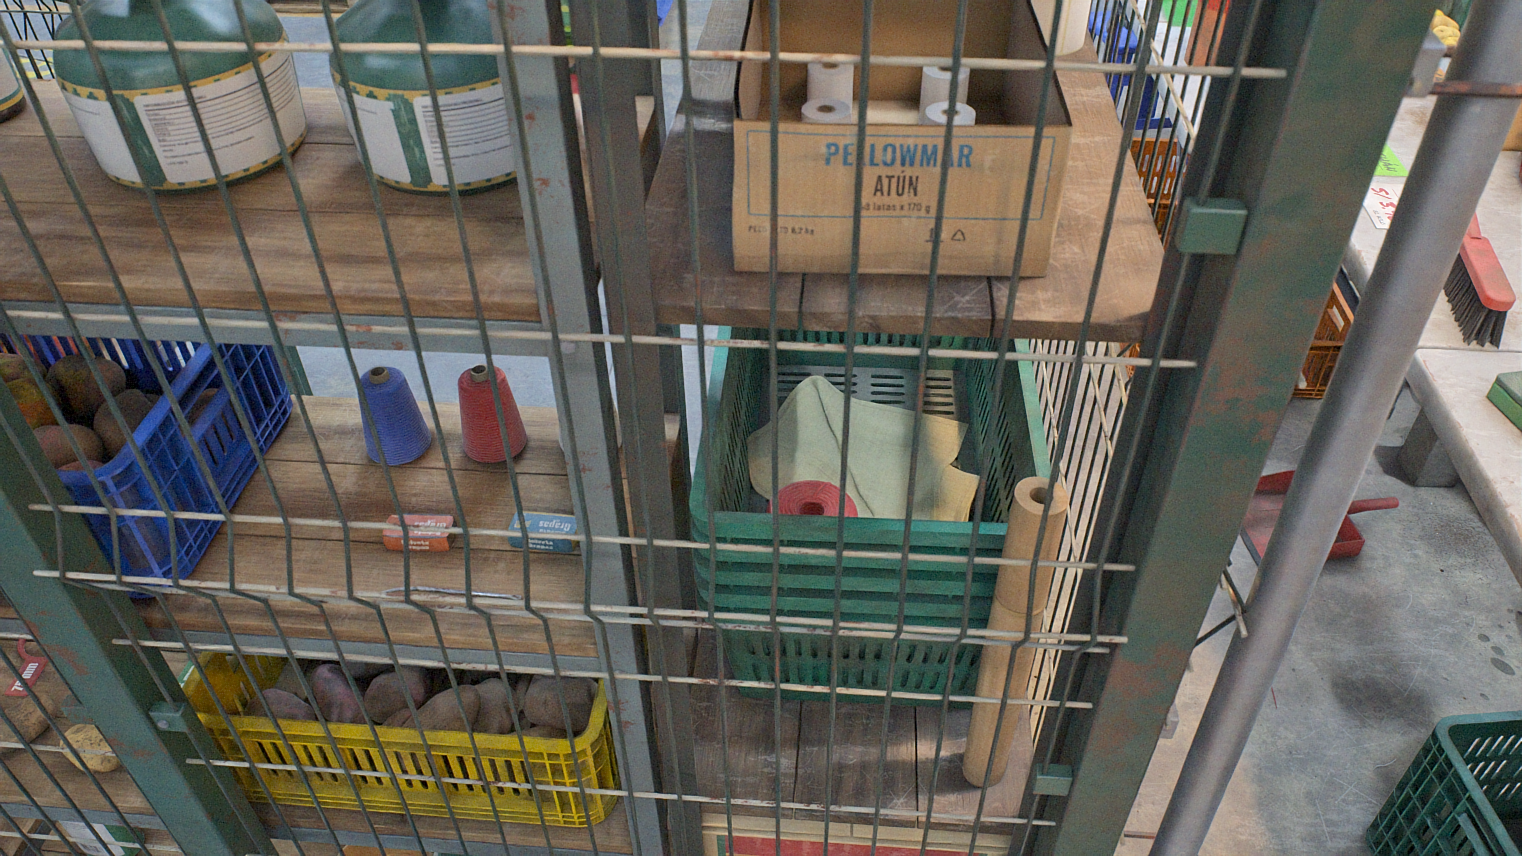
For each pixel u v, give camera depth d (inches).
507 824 53.25
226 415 48.04
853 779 50.42
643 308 31.95
